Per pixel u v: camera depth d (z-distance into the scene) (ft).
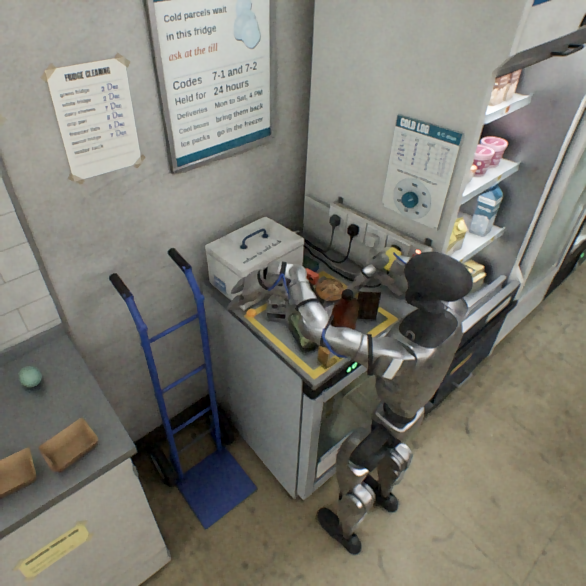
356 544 5.375
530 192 5.950
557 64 5.119
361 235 5.166
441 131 3.959
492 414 6.870
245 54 4.482
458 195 4.117
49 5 3.272
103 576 4.398
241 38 4.368
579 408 6.860
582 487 5.948
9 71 3.320
